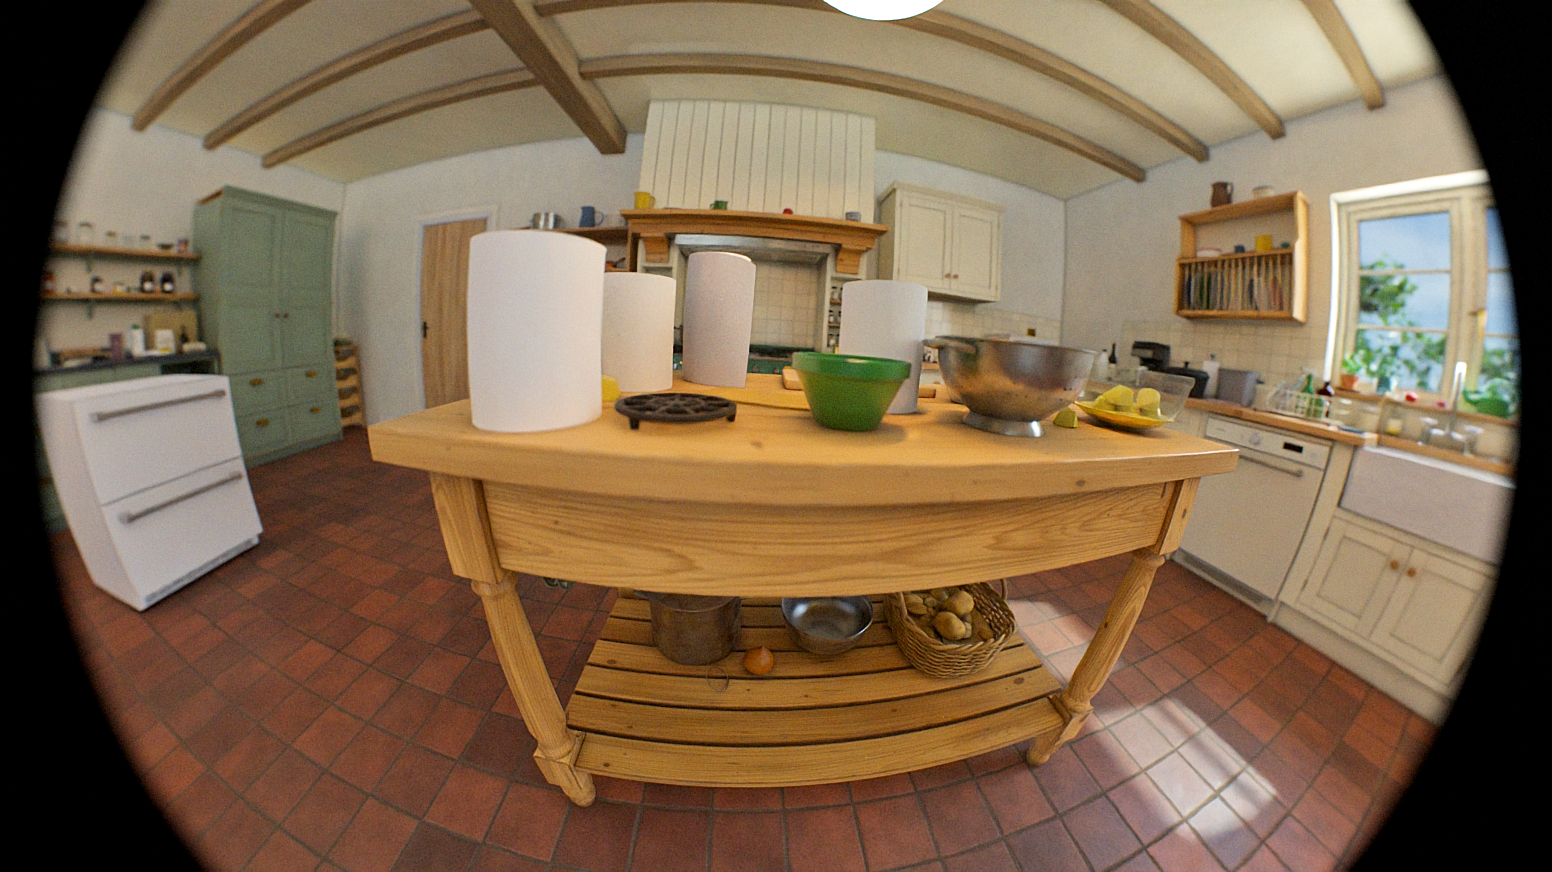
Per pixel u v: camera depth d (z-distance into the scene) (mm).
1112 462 334
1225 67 686
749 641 829
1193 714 524
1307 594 570
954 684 674
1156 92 1069
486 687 695
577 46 1346
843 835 471
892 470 312
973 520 387
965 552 395
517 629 390
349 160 1765
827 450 342
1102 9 780
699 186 2077
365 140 1602
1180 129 1212
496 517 348
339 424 2074
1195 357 1559
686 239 2150
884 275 2528
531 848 354
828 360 380
